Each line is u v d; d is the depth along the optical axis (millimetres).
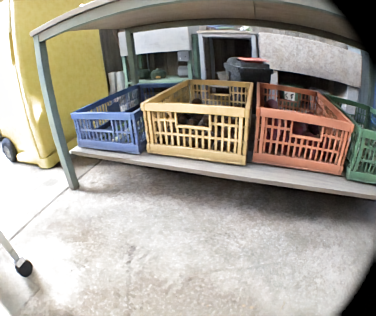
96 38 1466
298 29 781
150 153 843
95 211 878
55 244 718
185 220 788
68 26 588
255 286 500
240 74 1314
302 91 889
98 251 689
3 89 1102
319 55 1327
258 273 537
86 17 548
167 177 1049
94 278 590
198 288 534
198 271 587
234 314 437
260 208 782
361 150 454
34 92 1040
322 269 467
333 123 494
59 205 928
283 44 1462
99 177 1110
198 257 634
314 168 595
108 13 516
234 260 599
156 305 500
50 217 857
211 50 2228
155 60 2645
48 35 639
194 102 1066
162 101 941
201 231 730
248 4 548
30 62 963
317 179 569
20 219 847
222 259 612
